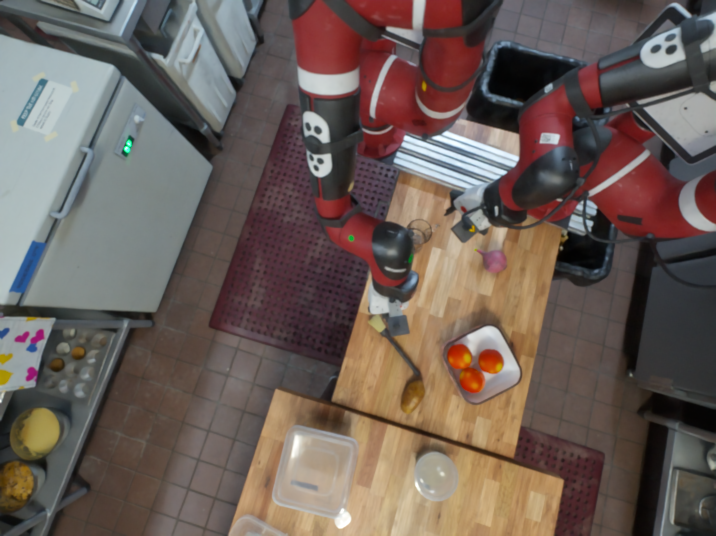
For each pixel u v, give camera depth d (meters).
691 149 0.625
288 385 1.871
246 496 0.949
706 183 0.559
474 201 0.738
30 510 1.550
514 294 1.053
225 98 1.941
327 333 1.901
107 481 1.799
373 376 1.017
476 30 0.388
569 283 1.951
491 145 1.132
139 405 1.859
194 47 1.507
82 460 1.816
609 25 2.216
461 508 0.941
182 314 1.936
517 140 1.135
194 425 1.842
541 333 1.907
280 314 1.933
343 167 0.546
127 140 1.367
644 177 0.660
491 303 1.049
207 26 1.693
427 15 0.361
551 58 1.300
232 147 2.097
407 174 1.118
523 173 0.578
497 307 1.047
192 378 1.880
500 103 1.274
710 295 1.413
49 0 1.181
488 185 0.693
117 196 1.406
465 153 1.110
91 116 1.194
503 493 0.946
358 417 0.980
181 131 2.115
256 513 0.942
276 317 1.917
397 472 0.956
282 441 0.971
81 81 1.207
